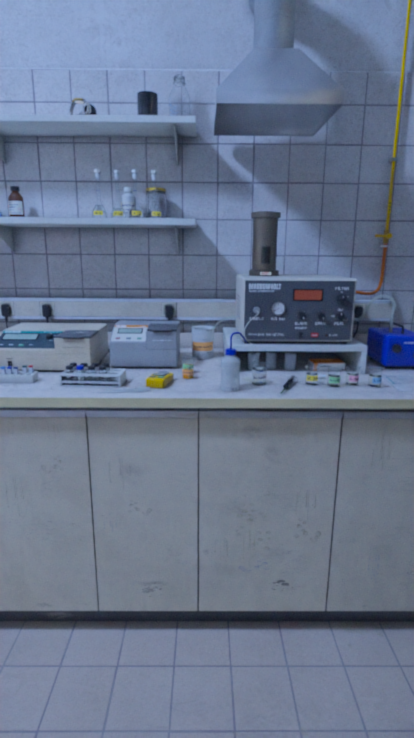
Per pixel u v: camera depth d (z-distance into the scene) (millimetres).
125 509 1473
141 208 1923
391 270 1994
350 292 1570
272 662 1493
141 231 1947
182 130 1750
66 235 1949
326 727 1289
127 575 1536
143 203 1918
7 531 1491
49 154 1869
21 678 1431
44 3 1742
